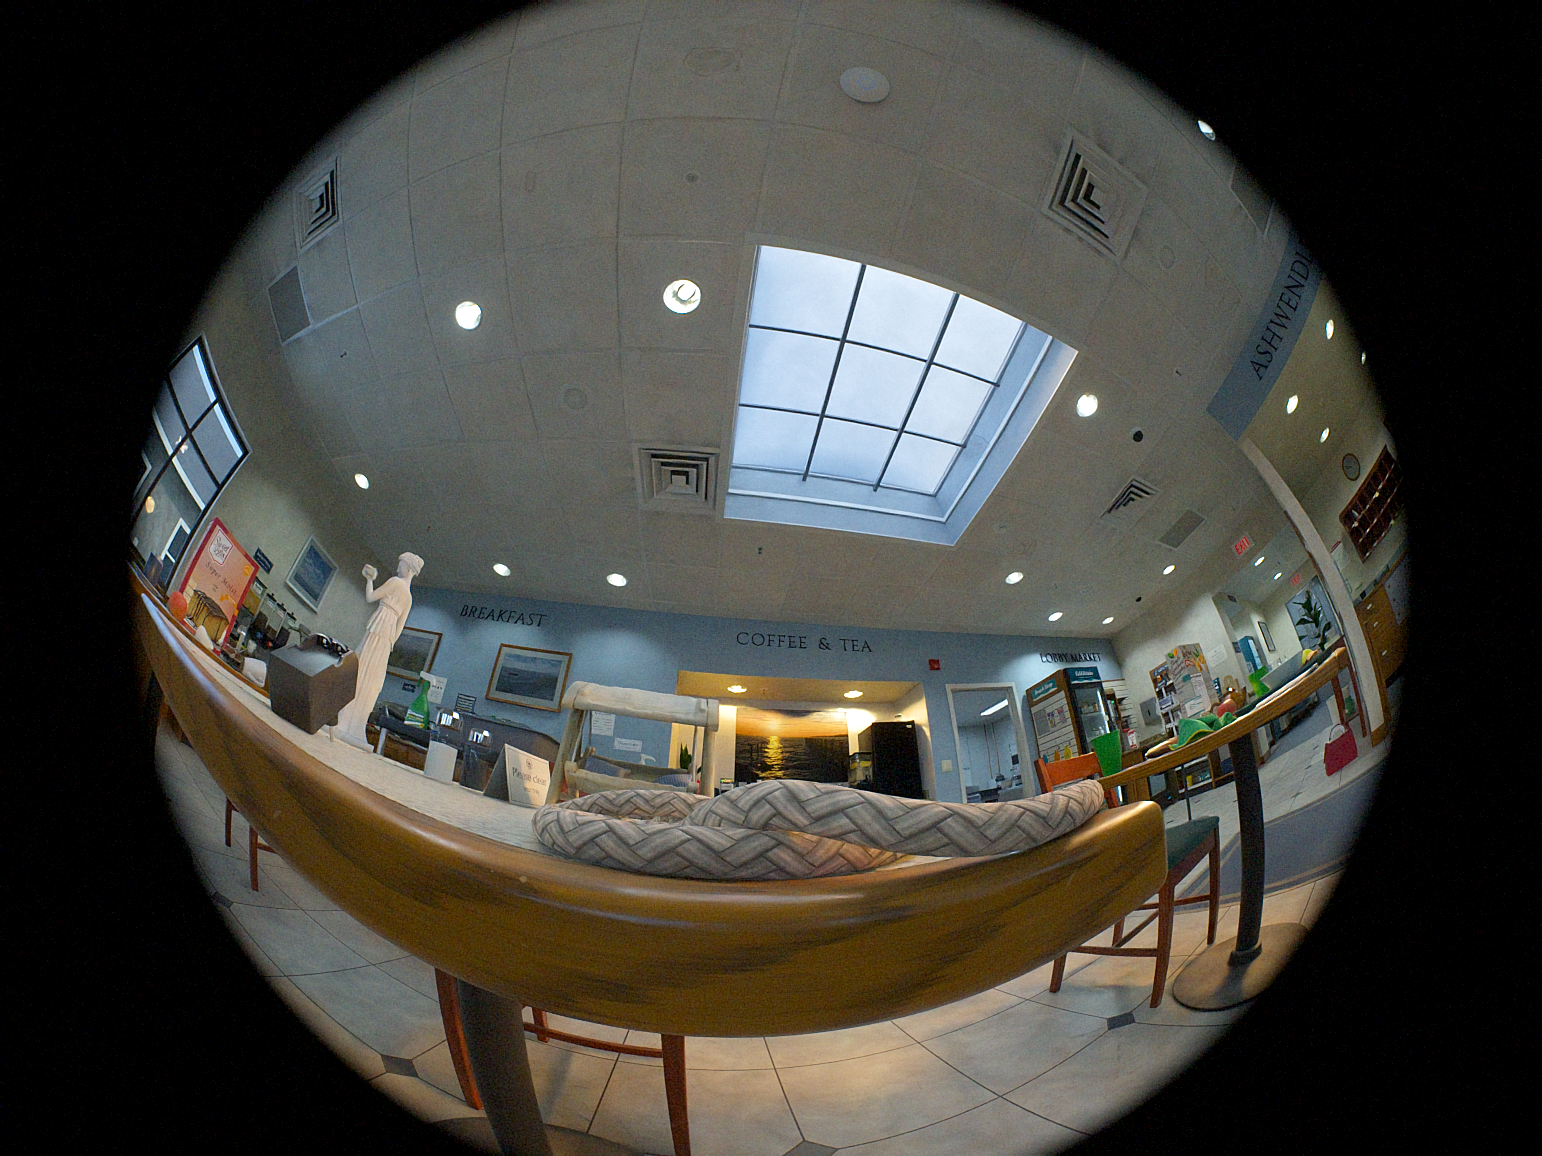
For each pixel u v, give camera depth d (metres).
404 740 2.074
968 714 6.510
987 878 0.054
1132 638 4.183
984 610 3.844
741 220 1.177
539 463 2.282
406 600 0.415
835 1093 0.330
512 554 3.075
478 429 1.982
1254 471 1.694
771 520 2.812
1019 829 0.058
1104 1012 0.294
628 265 1.318
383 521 2.566
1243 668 2.261
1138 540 2.773
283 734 0.058
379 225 0.647
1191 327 1.049
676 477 2.457
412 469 2.146
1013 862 0.057
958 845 0.058
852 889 0.056
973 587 3.483
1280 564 2.404
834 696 4.150
